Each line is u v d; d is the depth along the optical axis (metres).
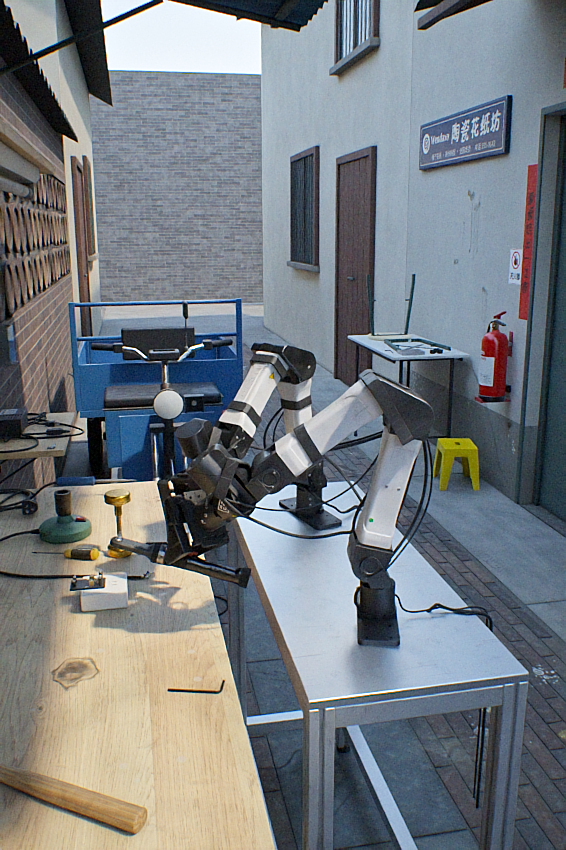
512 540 3.798
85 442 5.602
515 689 1.192
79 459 5.181
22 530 1.836
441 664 1.206
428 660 1.218
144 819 0.913
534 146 3.922
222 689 1.192
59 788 0.948
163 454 3.615
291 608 1.389
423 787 2.112
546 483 4.180
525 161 4.020
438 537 3.843
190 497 1.339
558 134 3.829
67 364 5.659
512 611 3.096
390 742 2.302
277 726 2.188
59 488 2.135
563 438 3.983
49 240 4.871
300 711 2.227
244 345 10.228
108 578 1.504
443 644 1.264
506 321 4.328
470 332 4.799
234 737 1.082
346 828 1.967
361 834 1.946
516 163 4.114
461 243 4.856
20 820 0.925
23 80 4.047
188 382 4.354
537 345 4.084
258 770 2.186
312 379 7.894
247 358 9.203
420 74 5.356
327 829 1.177
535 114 3.892
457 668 1.194
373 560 1.286
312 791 1.154
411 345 5.130
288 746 2.288
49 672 1.243
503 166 4.258
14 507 1.932
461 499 4.380
